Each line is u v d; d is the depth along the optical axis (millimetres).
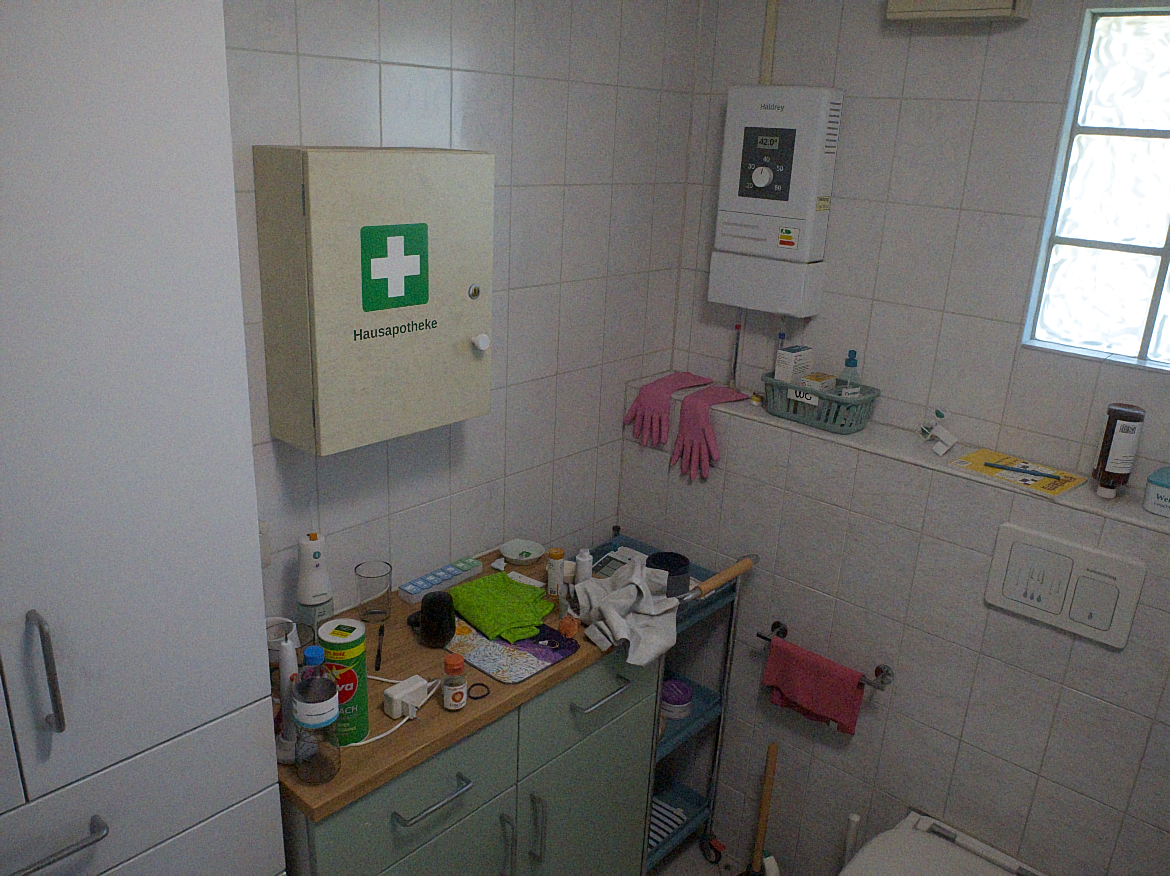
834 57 1884
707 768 2303
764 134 1925
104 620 1001
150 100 902
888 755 1943
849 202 1931
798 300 1957
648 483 2233
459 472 1869
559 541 2173
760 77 1989
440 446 1812
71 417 922
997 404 1815
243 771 1194
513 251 1827
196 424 1026
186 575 1063
